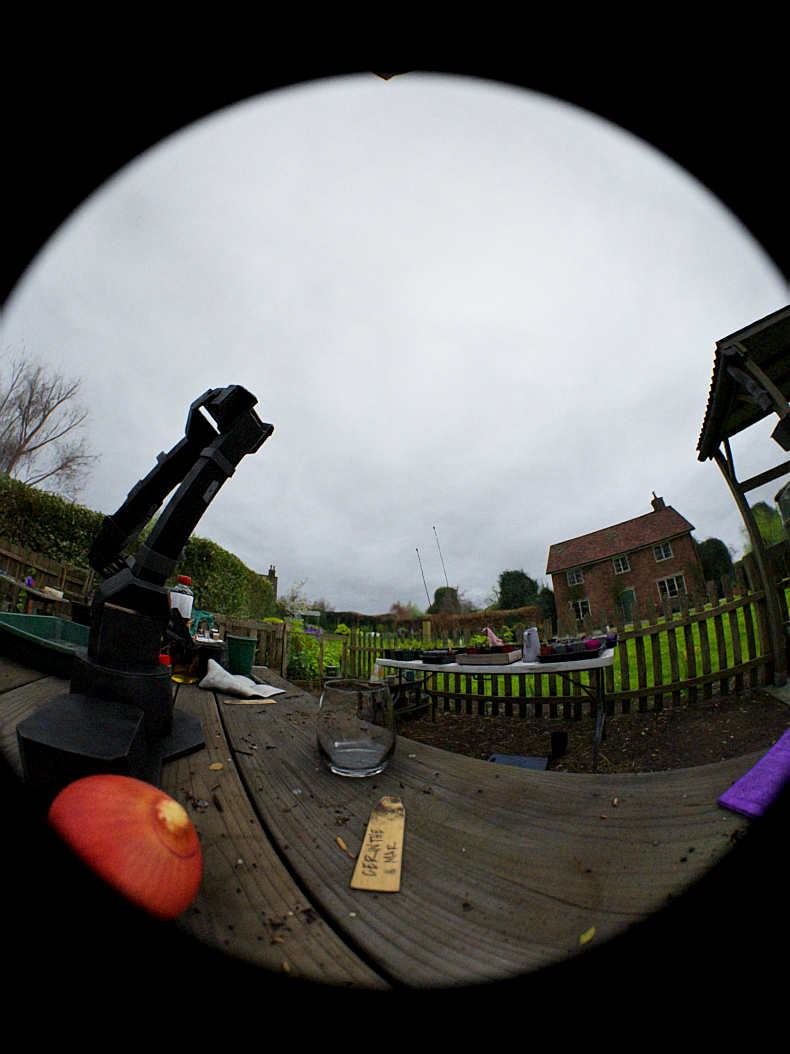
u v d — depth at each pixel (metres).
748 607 0.736
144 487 0.231
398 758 0.221
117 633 0.149
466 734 1.751
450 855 0.073
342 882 0.050
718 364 0.561
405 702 2.388
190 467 0.277
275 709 0.355
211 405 0.233
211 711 0.270
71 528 2.674
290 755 0.202
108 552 0.210
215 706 0.296
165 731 0.145
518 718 1.943
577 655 0.996
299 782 0.152
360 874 0.057
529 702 1.886
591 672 1.625
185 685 0.350
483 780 0.160
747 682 0.592
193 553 5.075
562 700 1.683
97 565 0.197
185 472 0.275
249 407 0.254
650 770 0.546
